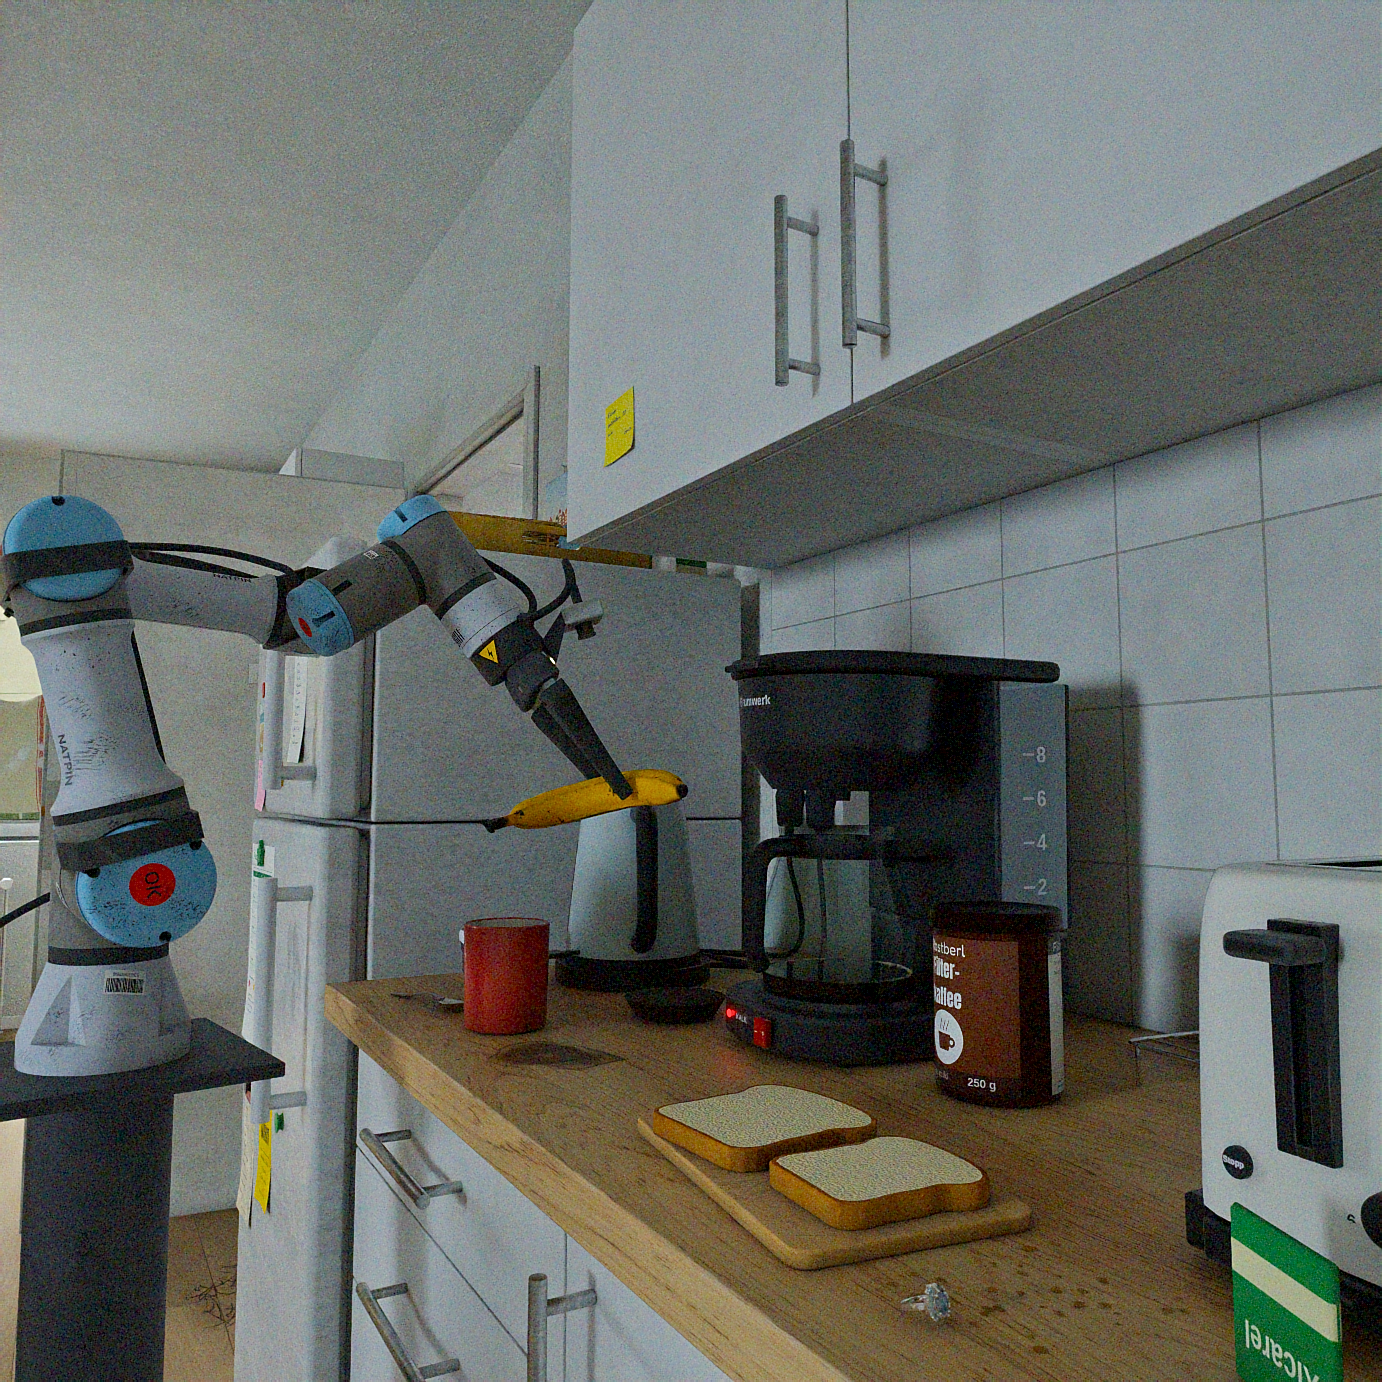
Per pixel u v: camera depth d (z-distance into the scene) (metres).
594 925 1.214
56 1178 0.830
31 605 0.757
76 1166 0.831
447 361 3.101
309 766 1.314
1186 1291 0.478
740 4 1.096
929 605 1.287
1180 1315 0.456
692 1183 0.610
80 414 4.720
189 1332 2.252
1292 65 0.581
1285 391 0.870
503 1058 0.889
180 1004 0.903
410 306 3.495
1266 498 0.925
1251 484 0.938
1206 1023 0.502
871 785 0.908
